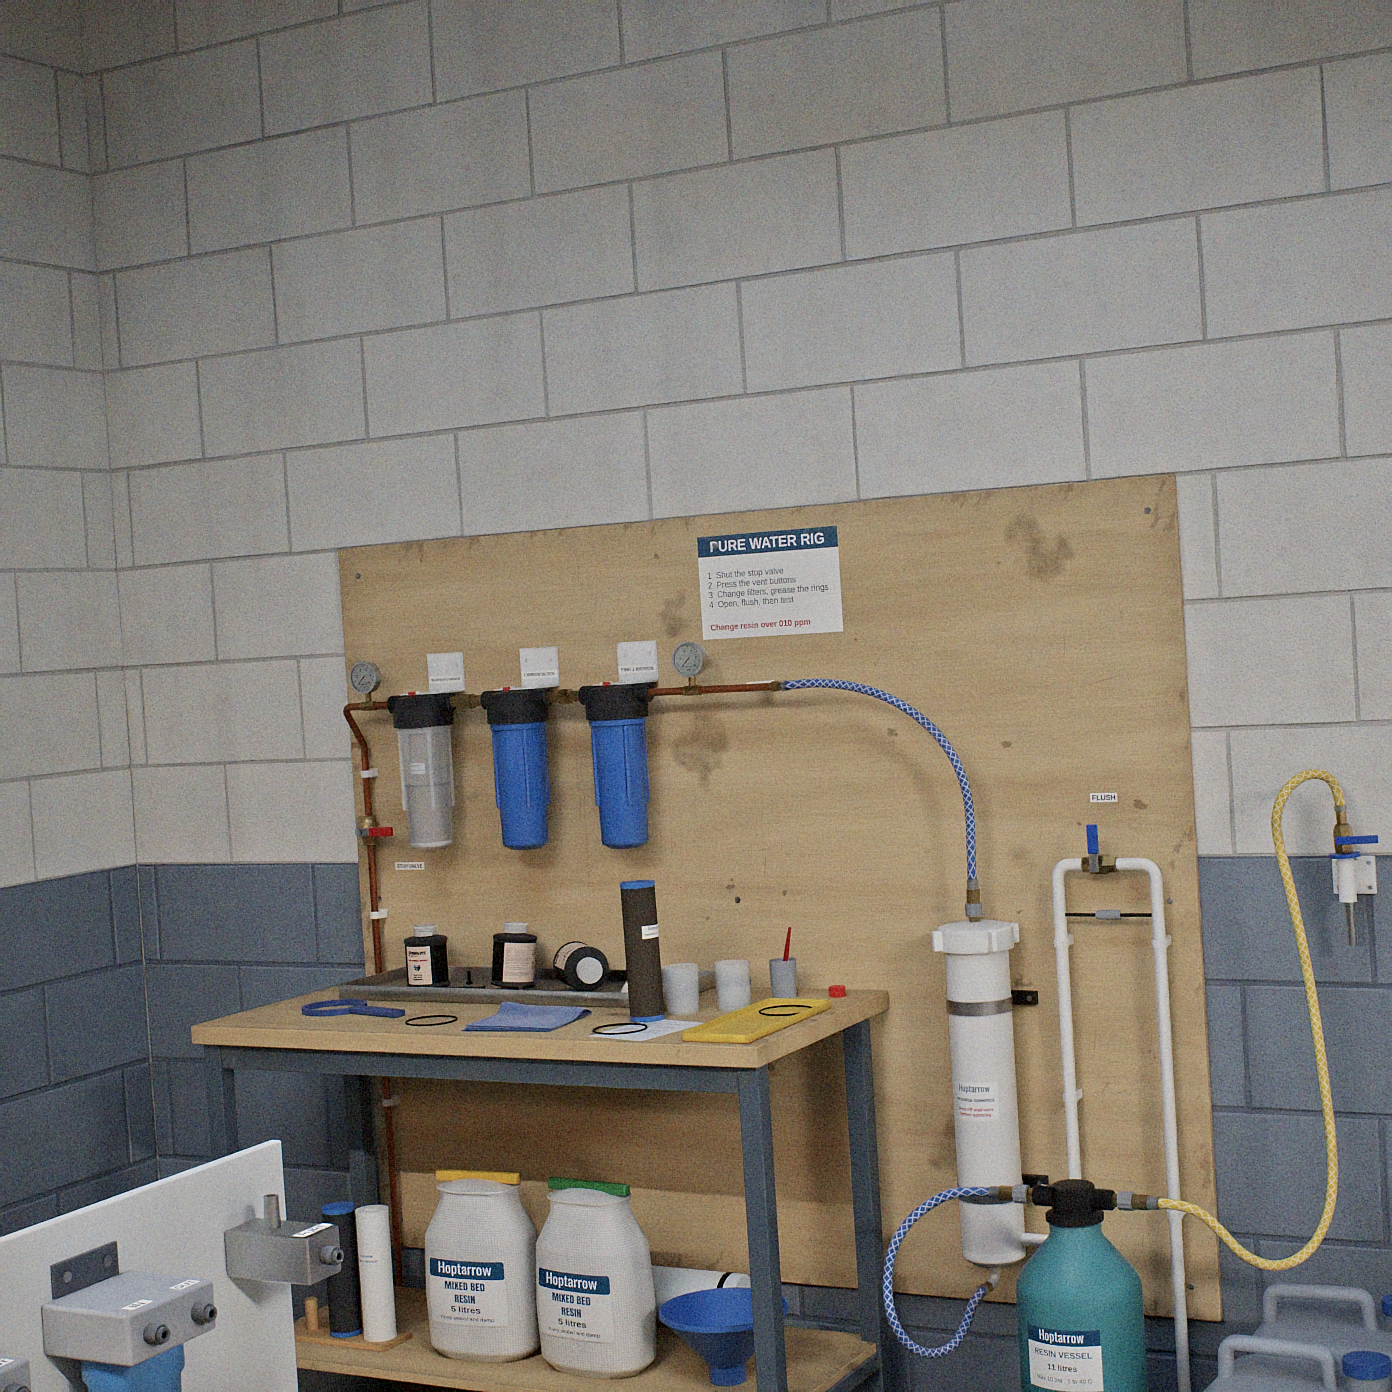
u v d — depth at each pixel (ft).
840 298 13.751
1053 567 13.127
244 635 16.090
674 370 14.323
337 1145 15.920
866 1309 13.529
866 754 13.755
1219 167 12.607
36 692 15.849
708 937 14.343
